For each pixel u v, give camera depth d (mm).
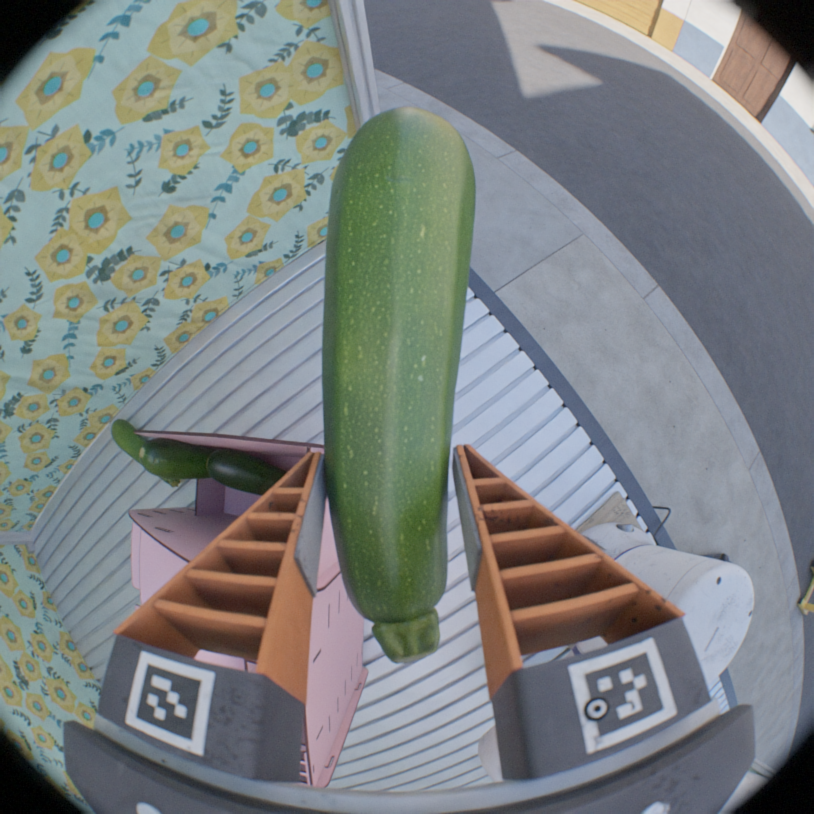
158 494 559
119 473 577
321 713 249
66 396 445
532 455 540
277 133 368
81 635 499
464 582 510
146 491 563
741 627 203
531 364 567
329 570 293
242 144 350
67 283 309
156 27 119
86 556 552
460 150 100
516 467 539
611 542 439
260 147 373
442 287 97
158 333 533
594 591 72
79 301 348
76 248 285
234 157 361
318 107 365
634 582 60
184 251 439
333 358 99
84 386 470
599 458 532
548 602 76
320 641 266
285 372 586
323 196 534
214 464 413
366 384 96
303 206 527
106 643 509
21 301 254
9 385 308
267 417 586
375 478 96
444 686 485
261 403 579
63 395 437
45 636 408
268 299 615
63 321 345
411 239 92
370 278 94
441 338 98
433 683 477
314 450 258
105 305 396
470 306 590
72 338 381
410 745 450
